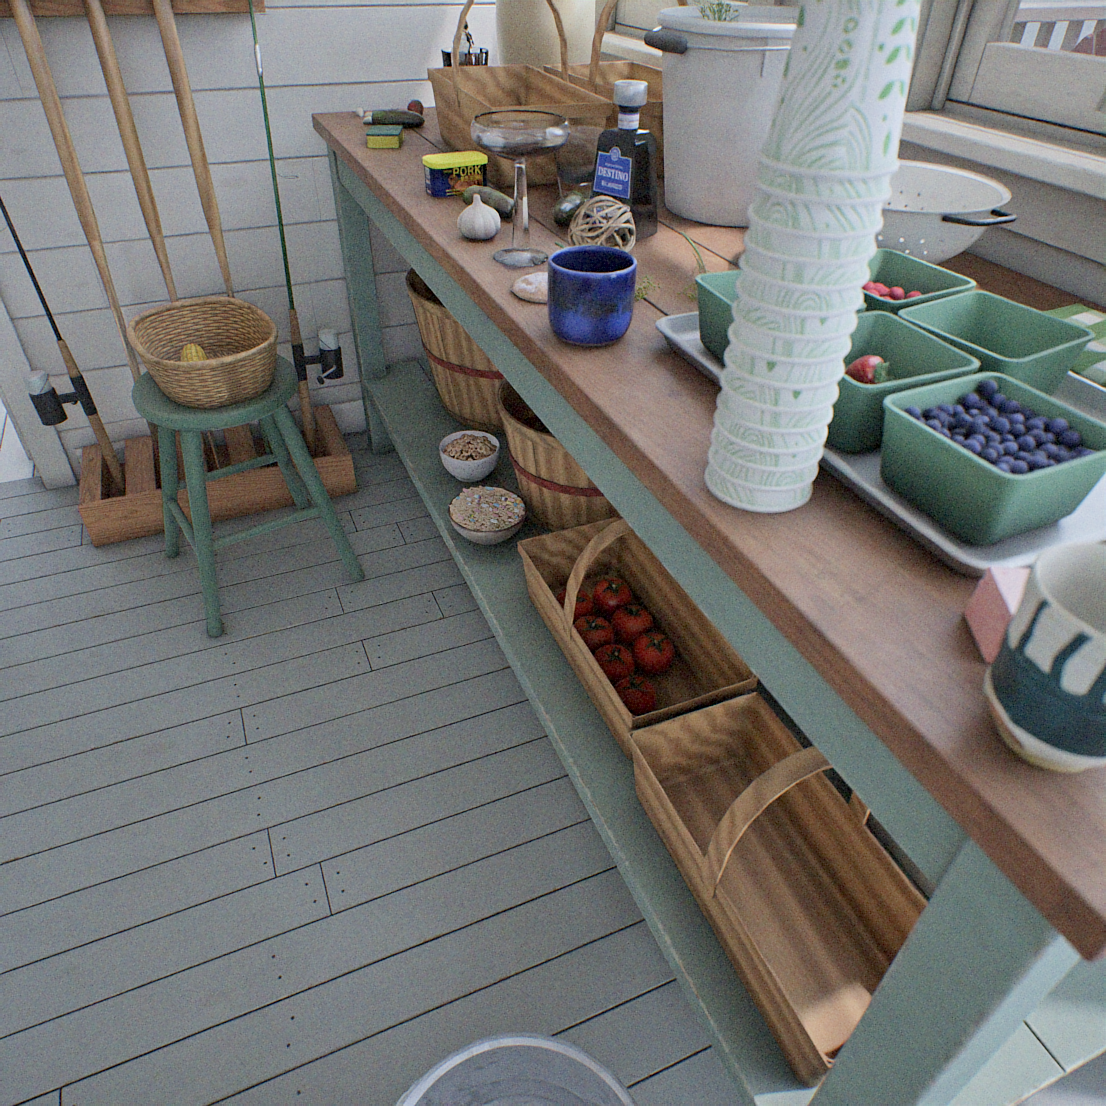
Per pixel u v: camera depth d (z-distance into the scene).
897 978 0.527
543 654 1.274
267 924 1.151
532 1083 0.862
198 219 1.801
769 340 0.510
